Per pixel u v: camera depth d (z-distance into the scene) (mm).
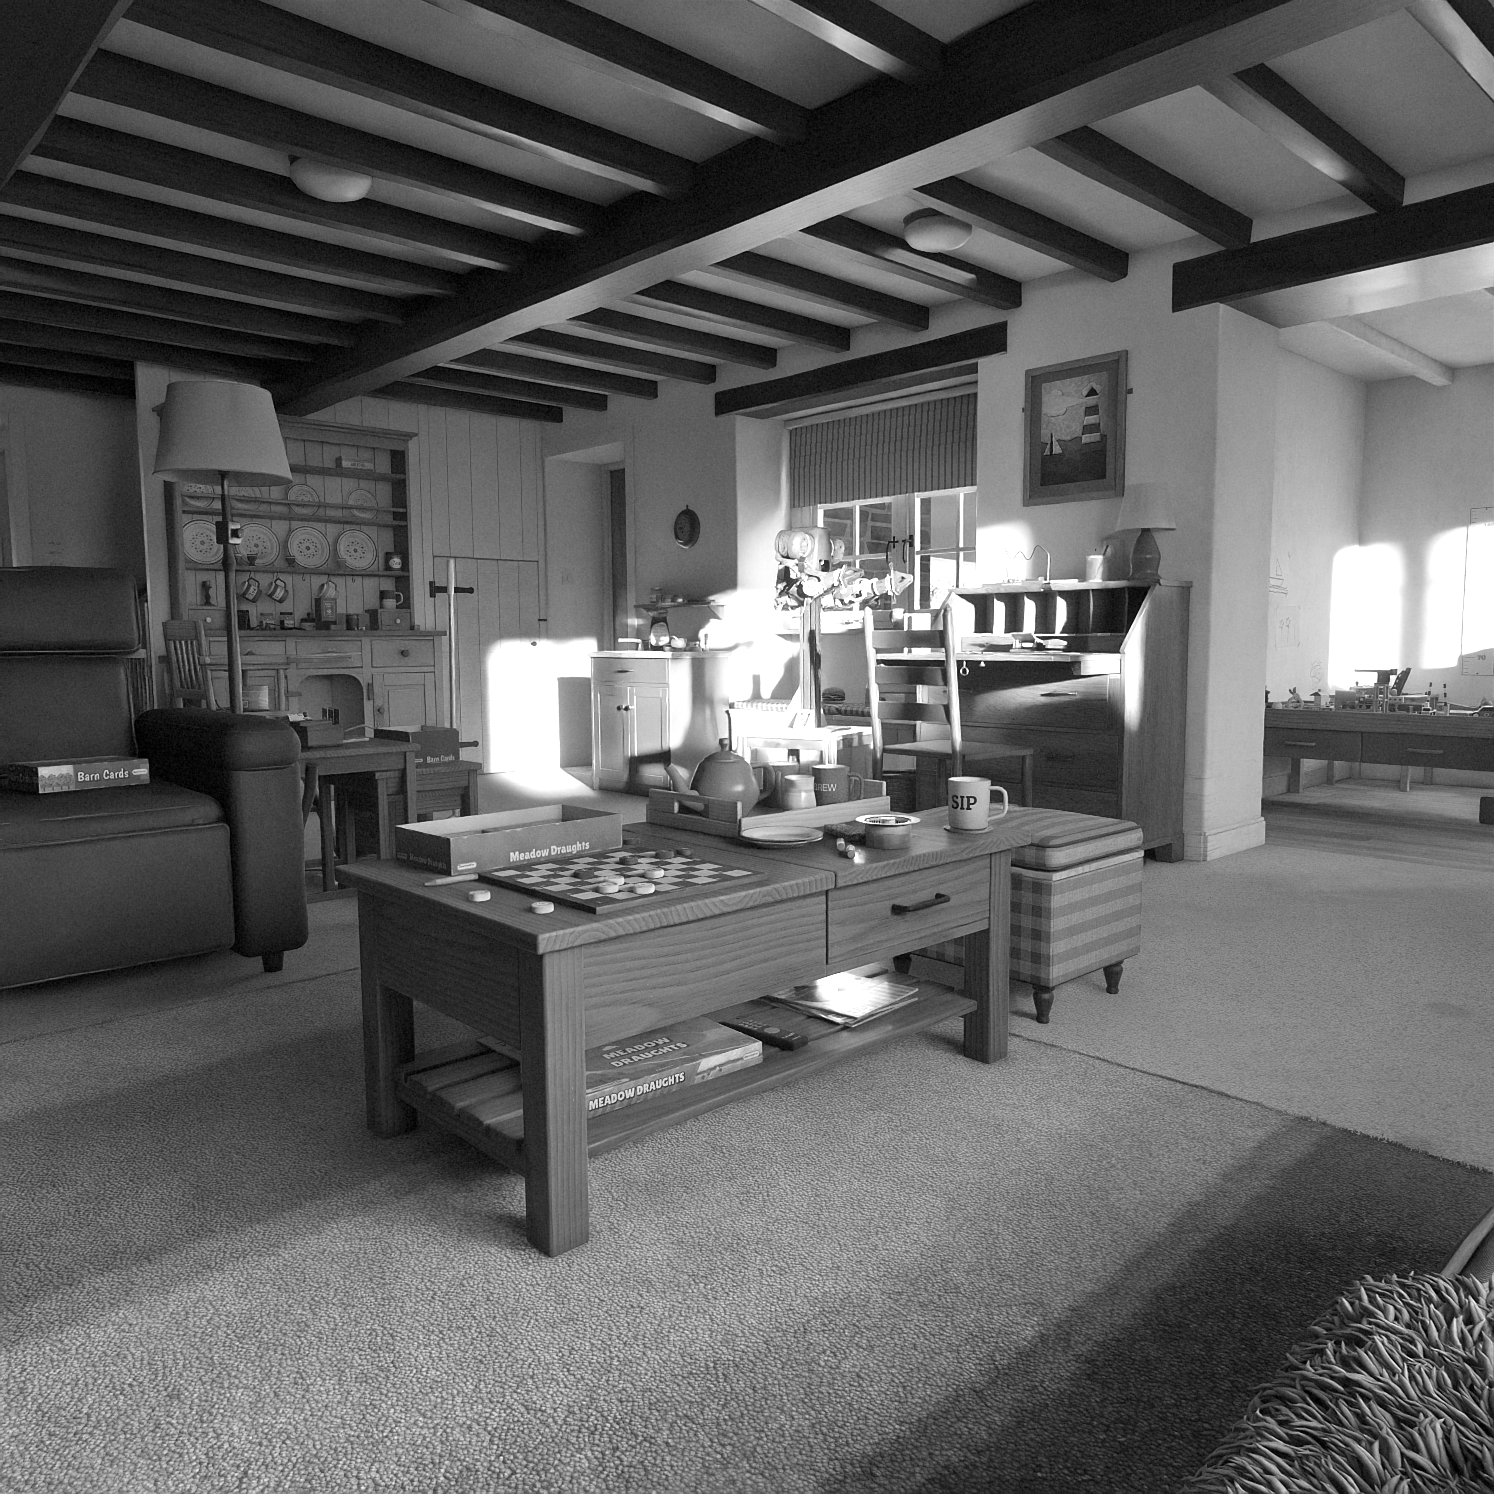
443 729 3691
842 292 4509
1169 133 3209
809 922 1813
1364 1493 491
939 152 2815
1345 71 2862
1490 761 4689
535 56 2765
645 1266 1484
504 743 7077
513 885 1677
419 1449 1151
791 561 4022
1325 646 6253
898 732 5118
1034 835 2410
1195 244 4029
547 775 6935
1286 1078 2121
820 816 2224
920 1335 1335
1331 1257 1496
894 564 5687
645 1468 1122
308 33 2593
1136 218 3860
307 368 5479
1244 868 4037
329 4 2533
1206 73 2430
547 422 7058
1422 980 2717
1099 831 2491
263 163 3374
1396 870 3987
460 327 4444
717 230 3350
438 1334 1343
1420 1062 2196
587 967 1520
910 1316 1373
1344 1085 2086
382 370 5063
